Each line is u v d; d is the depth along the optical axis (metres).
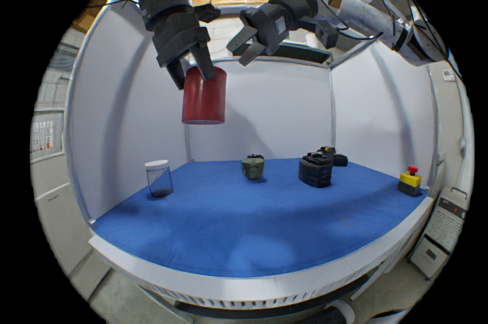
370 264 0.092
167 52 0.138
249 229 0.203
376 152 0.430
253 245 0.166
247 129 0.742
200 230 0.194
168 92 0.496
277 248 0.157
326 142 0.780
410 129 0.237
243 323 0.282
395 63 0.221
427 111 0.143
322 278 0.096
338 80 0.637
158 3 0.066
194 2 0.685
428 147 0.158
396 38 0.067
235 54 0.989
